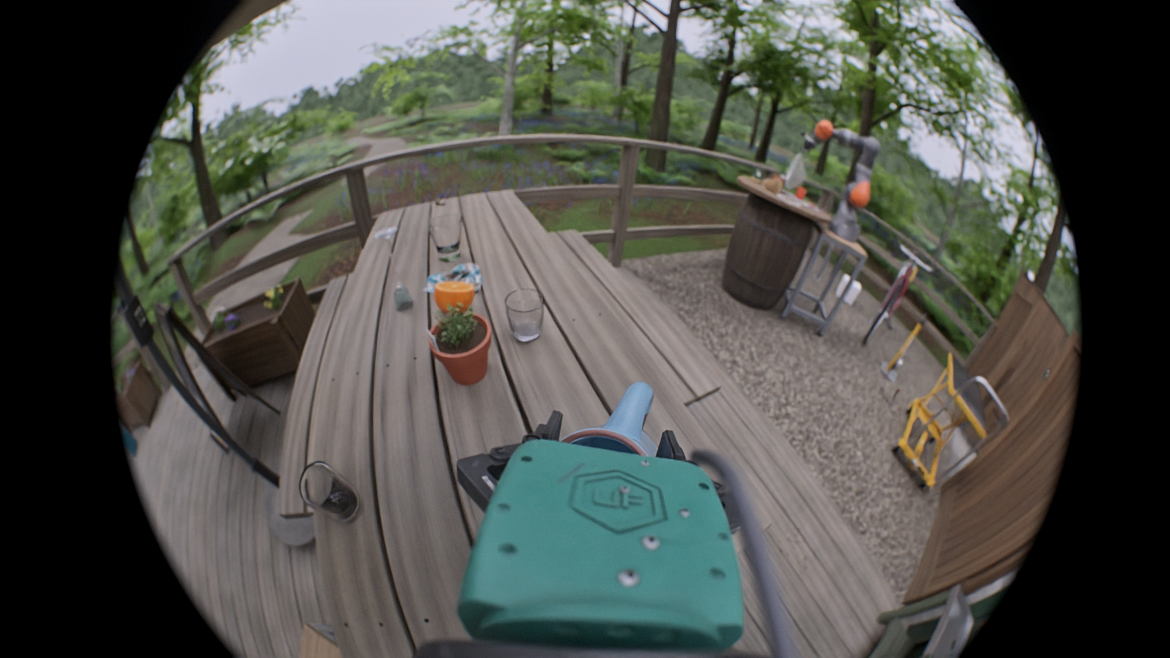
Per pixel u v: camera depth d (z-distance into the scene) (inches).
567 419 20.07
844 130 50.67
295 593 16.22
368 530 11.60
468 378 20.38
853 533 34.69
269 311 40.07
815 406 59.48
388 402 18.61
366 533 11.41
